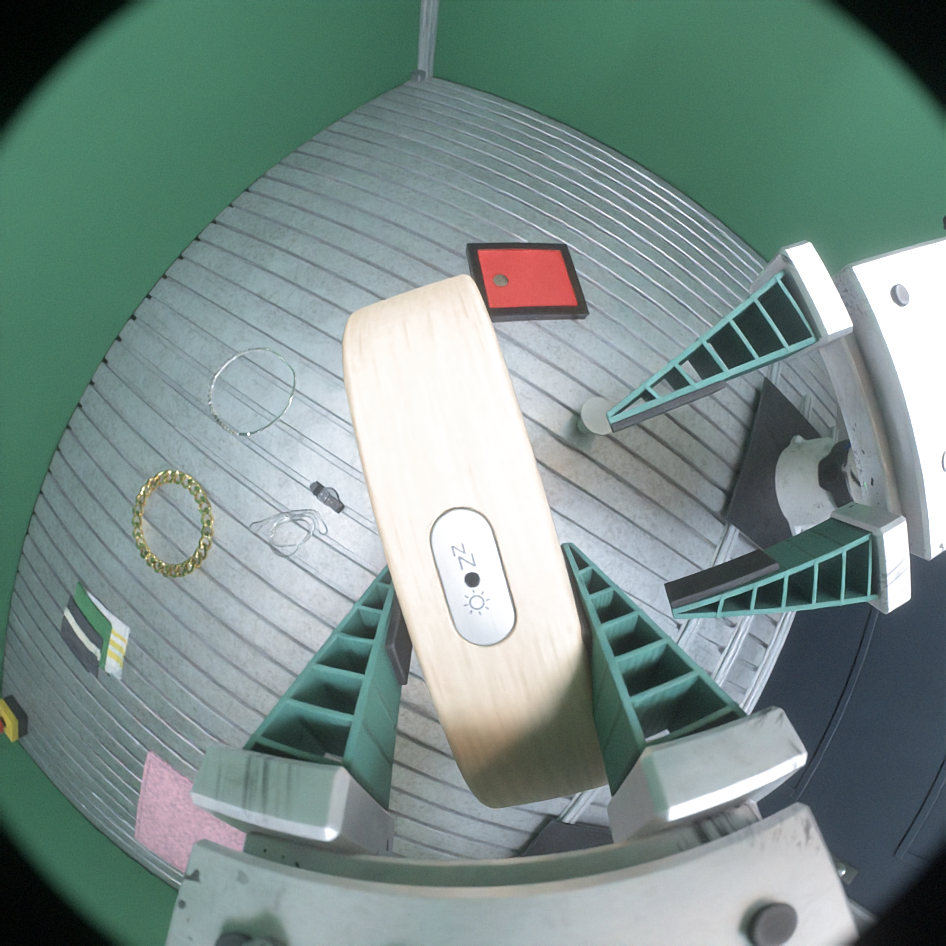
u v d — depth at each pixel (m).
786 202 0.477
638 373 0.526
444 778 0.411
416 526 0.075
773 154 0.406
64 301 0.280
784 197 0.471
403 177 0.522
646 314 0.545
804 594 0.076
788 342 0.077
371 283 0.486
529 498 0.073
